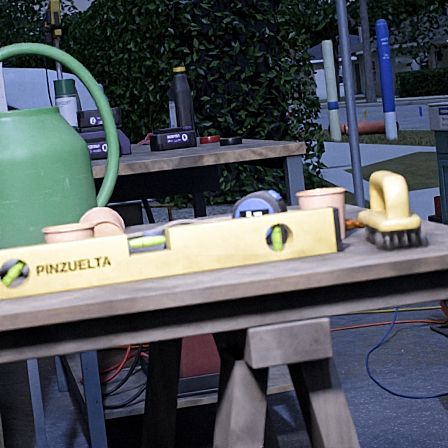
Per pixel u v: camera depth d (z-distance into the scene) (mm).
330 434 1388
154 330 1298
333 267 1311
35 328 1273
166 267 1377
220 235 1390
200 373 3273
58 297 1308
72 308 1254
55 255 1345
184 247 1380
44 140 1772
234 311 1313
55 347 1278
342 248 1427
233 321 1314
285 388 3197
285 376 3292
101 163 3127
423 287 1354
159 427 1902
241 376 1362
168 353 1896
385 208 1389
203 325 1308
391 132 15838
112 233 1627
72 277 1351
